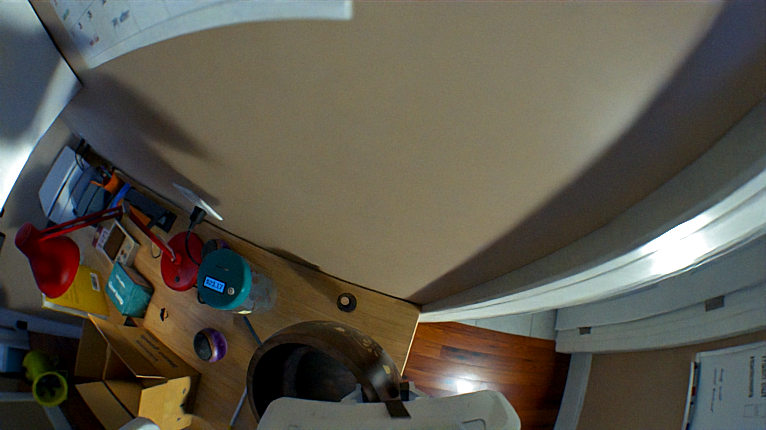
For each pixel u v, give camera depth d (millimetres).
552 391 990
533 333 1171
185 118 130
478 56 58
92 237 447
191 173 237
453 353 1113
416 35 58
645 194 67
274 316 465
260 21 61
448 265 224
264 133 124
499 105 70
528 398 981
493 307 265
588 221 100
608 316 787
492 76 62
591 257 100
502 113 72
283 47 71
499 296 201
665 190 55
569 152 73
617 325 729
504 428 99
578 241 116
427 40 59
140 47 70
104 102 136
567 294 159
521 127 74
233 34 67
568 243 124
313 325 237
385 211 165
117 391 206
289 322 463
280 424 119
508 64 56
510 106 68
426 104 80
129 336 284
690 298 350
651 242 62
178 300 440
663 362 435
